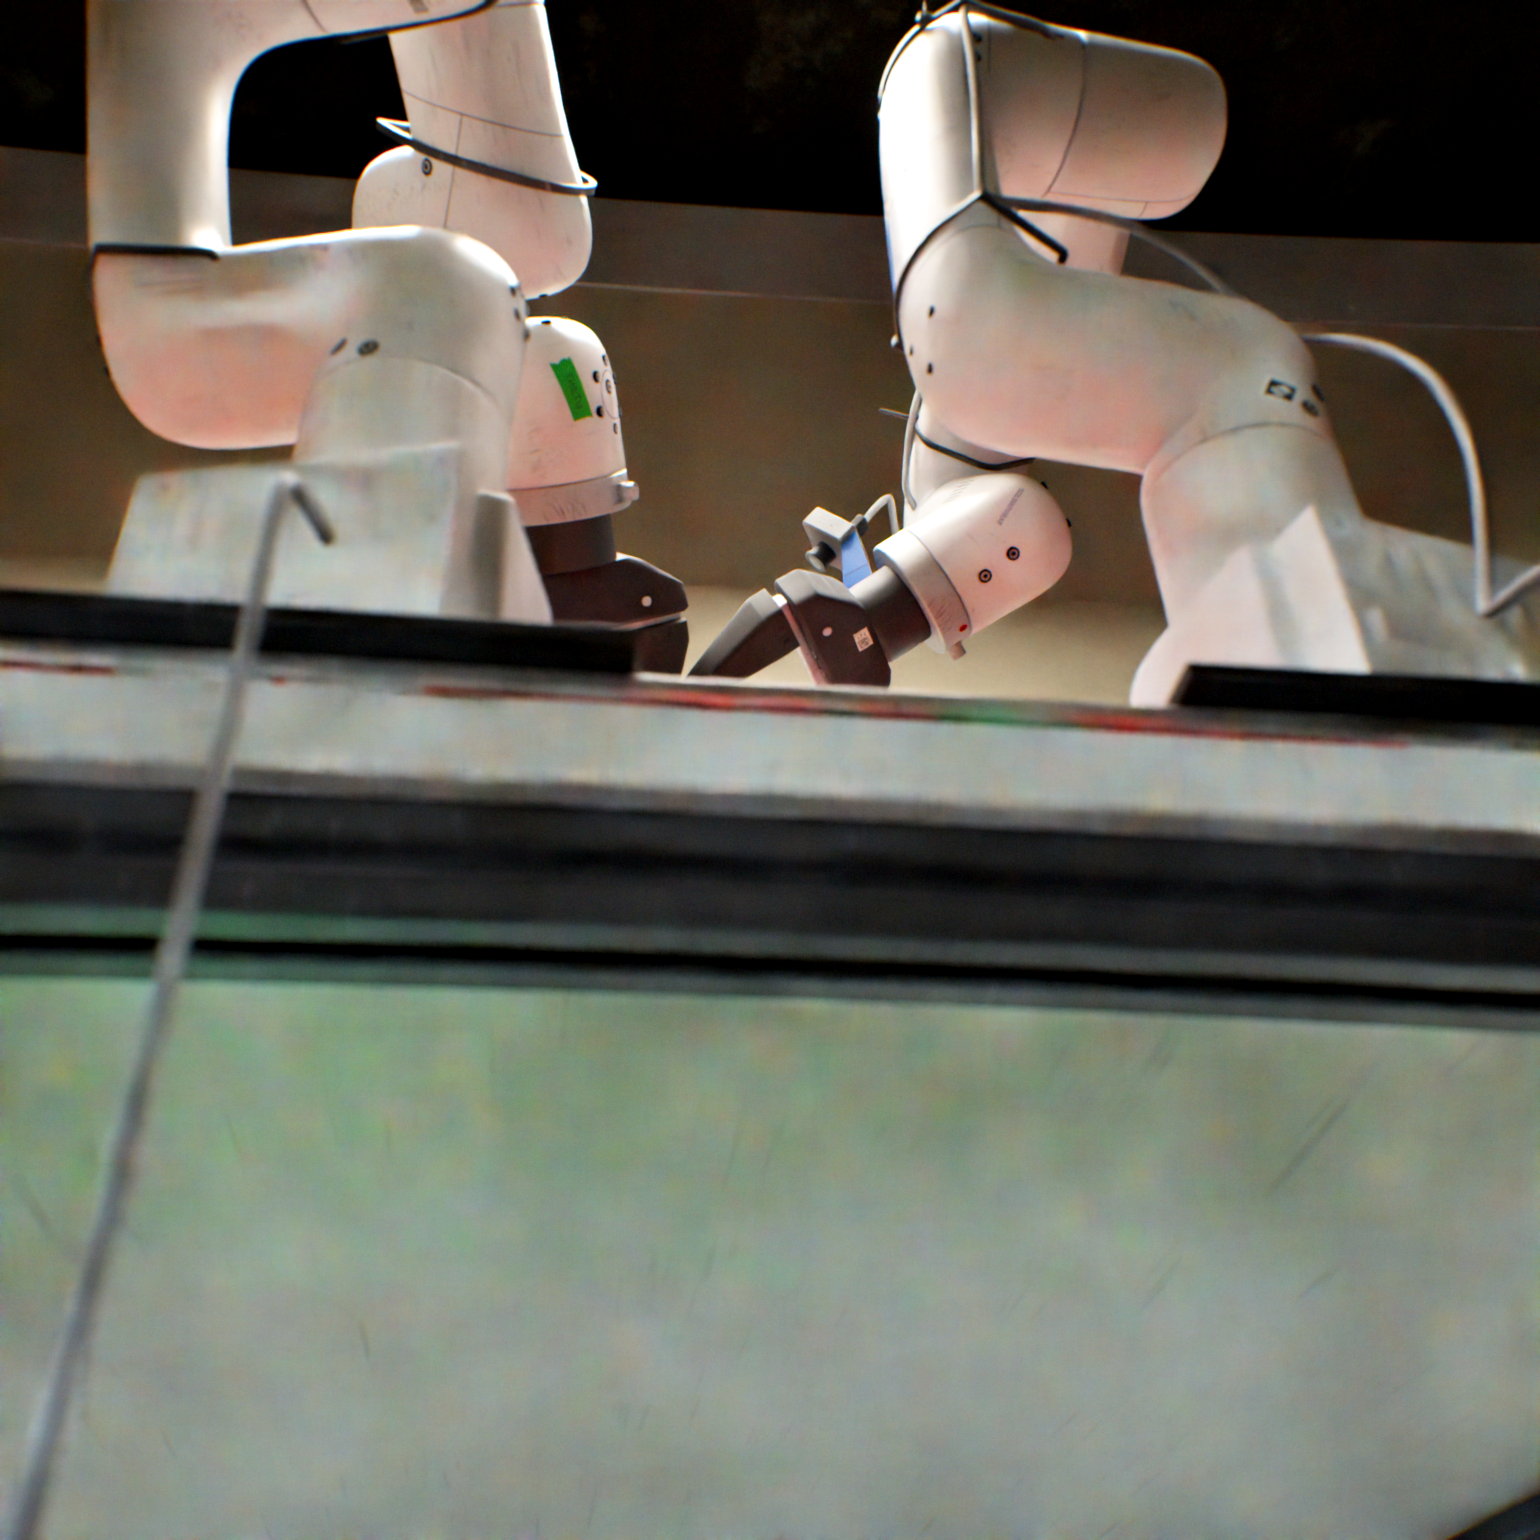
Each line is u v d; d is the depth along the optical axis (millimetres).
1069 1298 760
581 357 859
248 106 2637
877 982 443
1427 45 2622
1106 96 788
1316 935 440
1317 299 2391
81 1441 877
